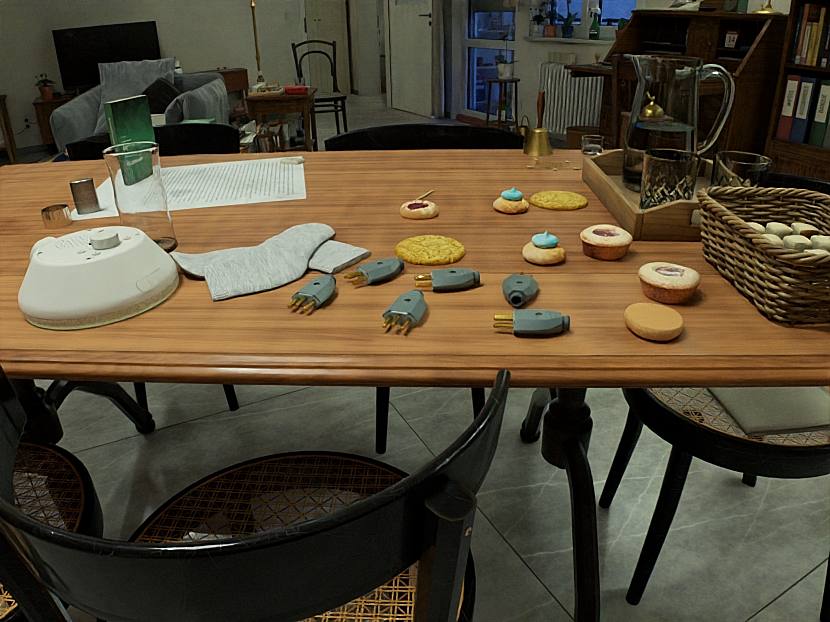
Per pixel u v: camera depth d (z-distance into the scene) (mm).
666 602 1119
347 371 525
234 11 5914
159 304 636
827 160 2653
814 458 840
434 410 1712
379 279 668
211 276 674
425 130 1572
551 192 949
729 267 640
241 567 337
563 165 1159
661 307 573
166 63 3957
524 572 1202
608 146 3748
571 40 4409
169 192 1052
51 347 555
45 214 877
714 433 884
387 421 1521
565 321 555
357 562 375
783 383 506
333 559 361
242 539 333
